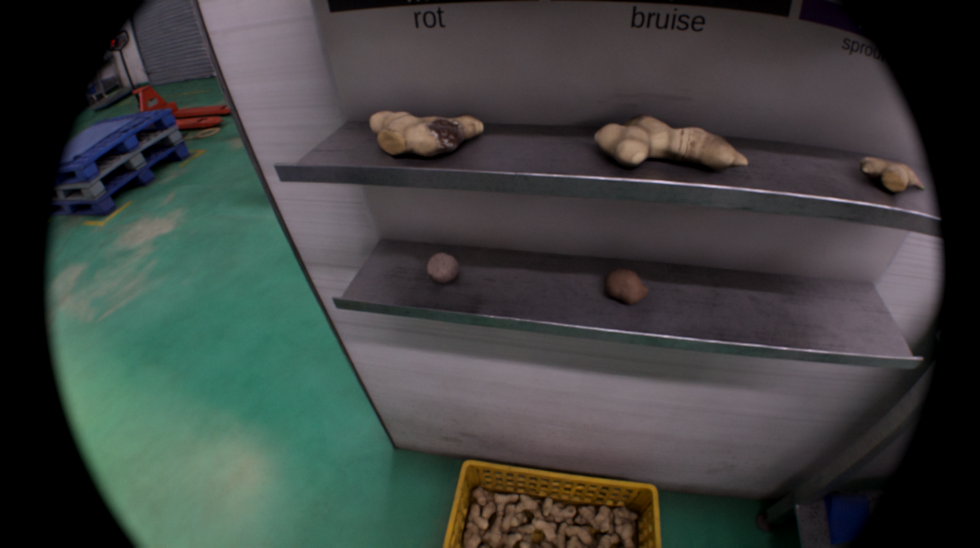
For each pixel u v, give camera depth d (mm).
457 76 415
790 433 794
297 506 1111
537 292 497
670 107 393
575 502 1084
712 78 365
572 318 462
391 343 835
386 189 535
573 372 780
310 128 516
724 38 338
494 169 357
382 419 1117
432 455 1228
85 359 1542
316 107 493
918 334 541
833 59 322
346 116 471
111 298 1857
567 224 518
